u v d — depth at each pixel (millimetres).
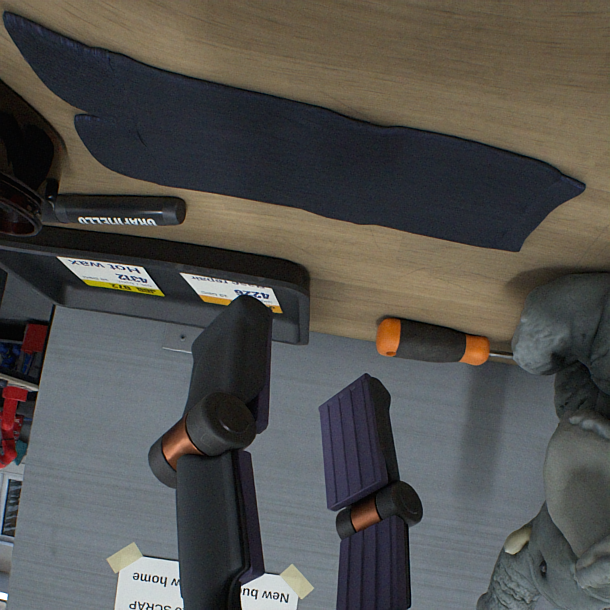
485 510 557
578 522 301
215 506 113
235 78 194
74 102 219
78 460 545
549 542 334
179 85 197
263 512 550
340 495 166
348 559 158
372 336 521
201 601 104
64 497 544
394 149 220
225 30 175
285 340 497
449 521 555
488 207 256
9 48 211
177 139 233
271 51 179
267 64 185
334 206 275
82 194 304
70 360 547
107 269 423
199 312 489
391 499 155
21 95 231
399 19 161
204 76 195
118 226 347
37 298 3771
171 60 191
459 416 558
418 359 466
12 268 391
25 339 4417
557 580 329
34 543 542
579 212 249
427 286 378
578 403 323
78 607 542
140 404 549
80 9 186
